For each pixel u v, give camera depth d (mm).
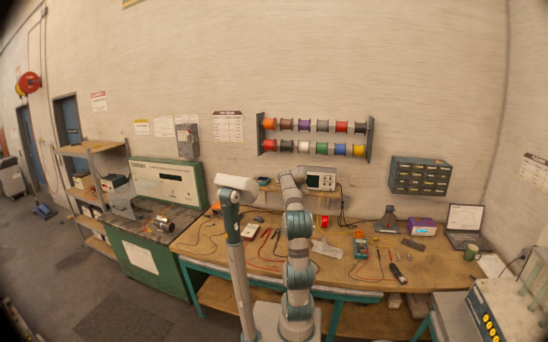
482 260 1061
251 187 538
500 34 1016
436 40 1179
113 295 1670
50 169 2944
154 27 1620
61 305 1360
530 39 797
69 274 1770
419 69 1274
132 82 1852
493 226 1213
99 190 1762
